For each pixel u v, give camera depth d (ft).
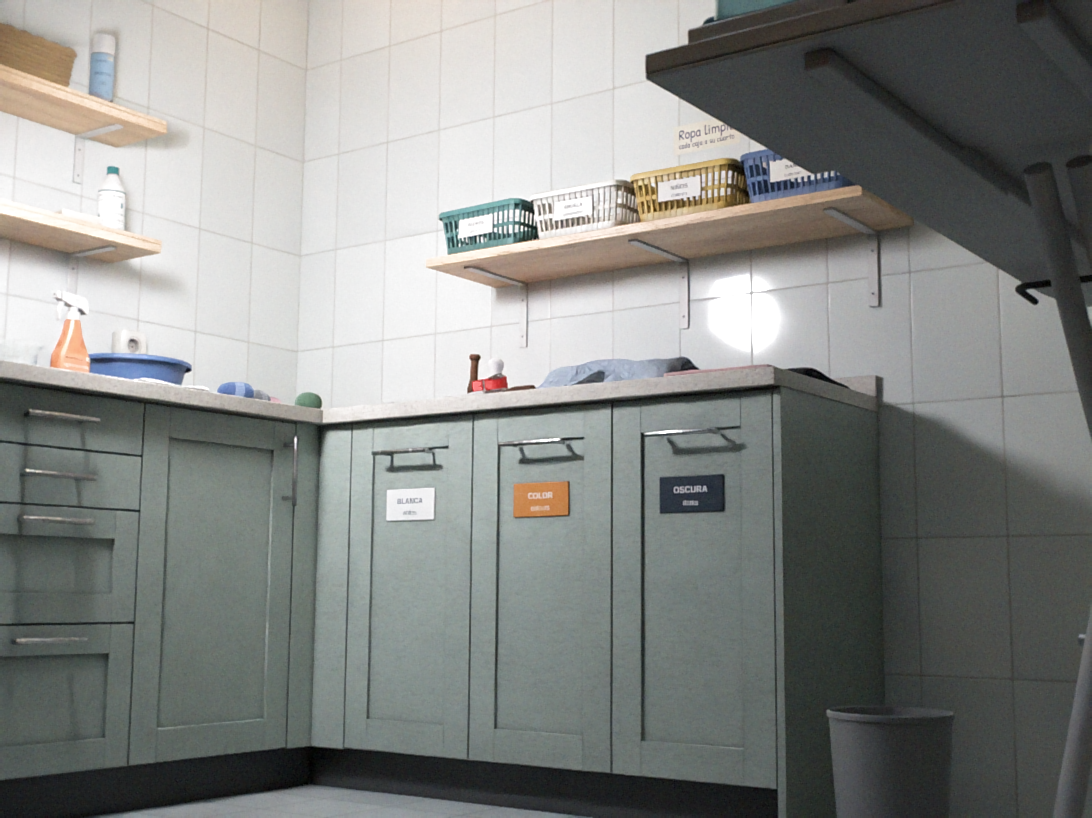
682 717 9.338
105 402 9.852
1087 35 3.178
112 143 12.372
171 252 12.931
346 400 13.684
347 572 11.199
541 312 12.424
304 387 14.040
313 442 11.488
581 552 9.953
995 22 3.110
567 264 11.804
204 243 13.261
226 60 13.652
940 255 10.347
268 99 14.074
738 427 9.339
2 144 11.570
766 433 9.185
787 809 8.819
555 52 12.663
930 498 10.184
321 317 14.012
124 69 12.641
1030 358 9.879
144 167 12.746
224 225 13.481
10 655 9.110
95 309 12.203
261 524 10.997
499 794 10.297
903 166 4.245
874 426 10.404
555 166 12.517
